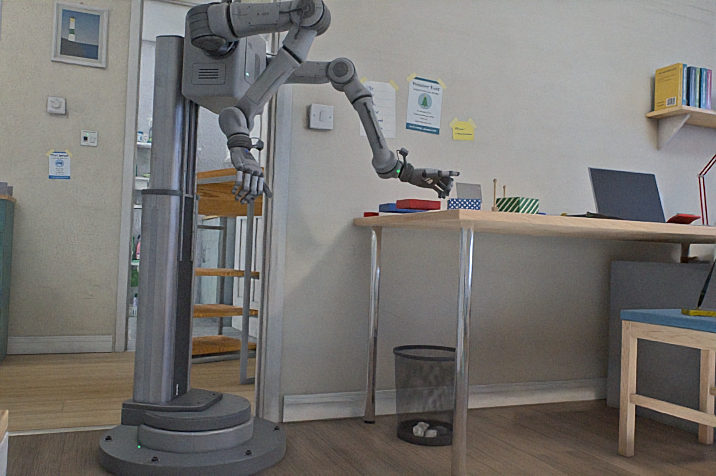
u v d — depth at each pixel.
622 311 2.009
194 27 1.639
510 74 2.611
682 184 2.995
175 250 1.828
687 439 2.199
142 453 1.690
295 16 1.589
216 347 3.379
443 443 2.010
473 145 2.539
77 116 3.428
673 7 2.978
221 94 1.759
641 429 2.307
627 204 2.405
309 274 2.265
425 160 2.453
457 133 2.508
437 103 2.473
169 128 1.823
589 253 2.770
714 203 3.079
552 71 2.696
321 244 2.283
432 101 2.465
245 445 1.792
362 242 2.346
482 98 2.557
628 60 2.866
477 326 2.541
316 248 2.276
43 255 3.359
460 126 2.514
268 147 2.253
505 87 2.601
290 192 2.239
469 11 2.535
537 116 2.664
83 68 3.441
